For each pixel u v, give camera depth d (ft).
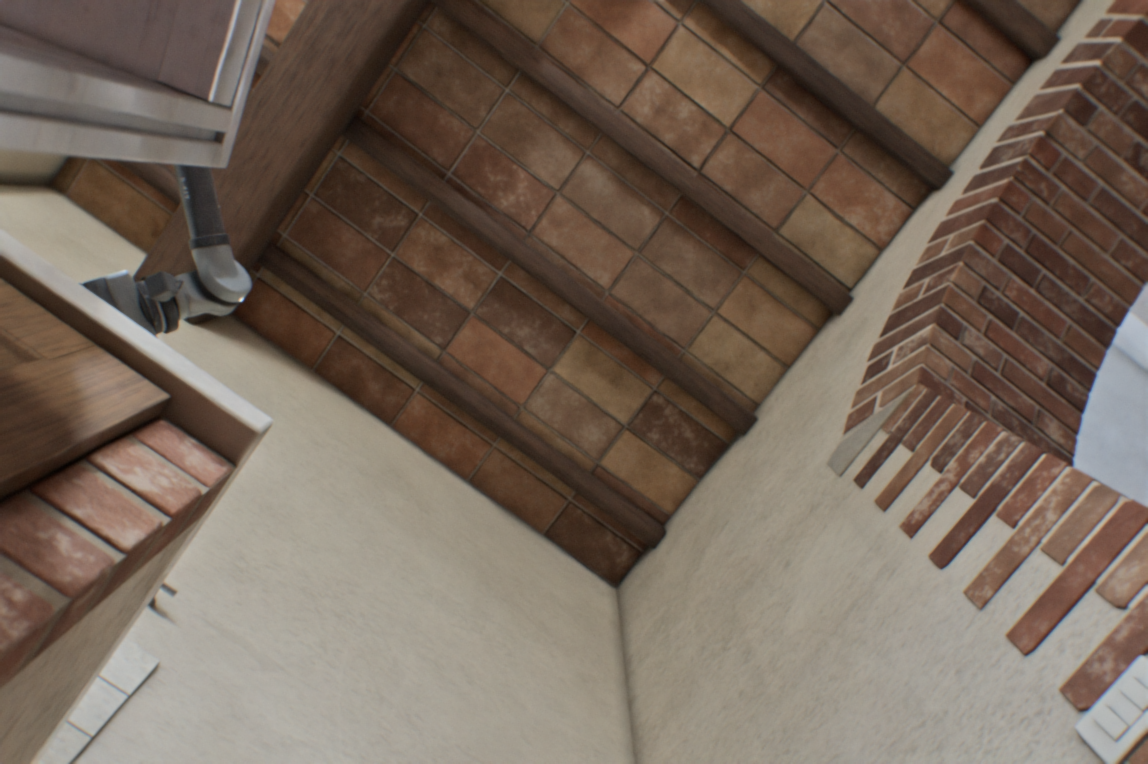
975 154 8.775
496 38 8.746
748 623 6.740
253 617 5.418
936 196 8.984
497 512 9.624
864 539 6.048
